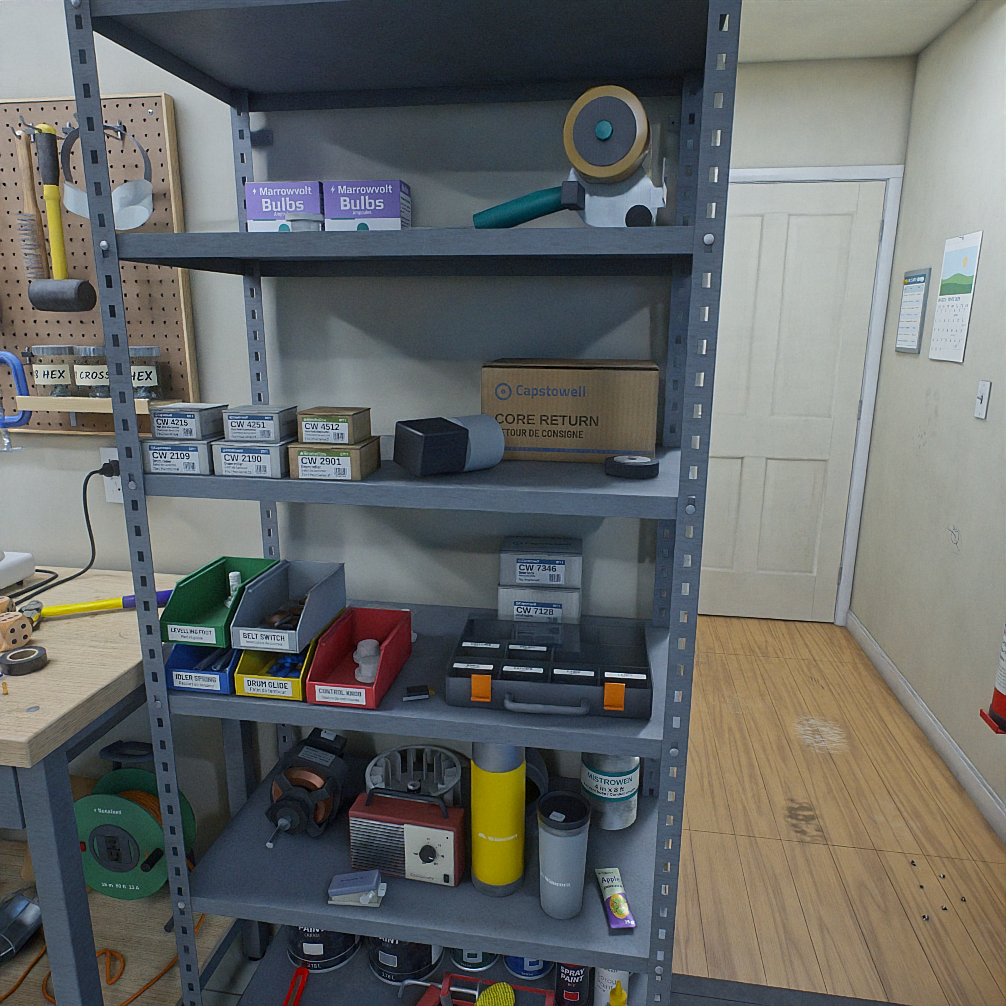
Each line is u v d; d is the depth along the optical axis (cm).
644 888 121.3
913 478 285.1
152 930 150.8
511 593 130.5
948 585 251.4
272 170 133.3
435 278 133.3
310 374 141.2
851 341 328.0
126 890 152.4
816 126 310.5
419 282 133.9
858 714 276.0
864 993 161.0
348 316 137.4
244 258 130.5
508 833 116.7
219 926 151.9
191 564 155.0
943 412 261.1
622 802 134.4
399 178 130.2
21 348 146.6
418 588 148.1
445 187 129.3
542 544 134.3
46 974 140.5
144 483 102.8
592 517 139.0
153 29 100.4
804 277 325.3
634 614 142.2
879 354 326.0
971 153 248.2
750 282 329.6
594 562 141.0
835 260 321.8
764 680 301.8
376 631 124.3
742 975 165.2
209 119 133.0
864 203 314.6
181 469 102.6
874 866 198.7
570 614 129.7
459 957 149.8
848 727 267.0
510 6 92.3
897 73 301.6
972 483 237.6
